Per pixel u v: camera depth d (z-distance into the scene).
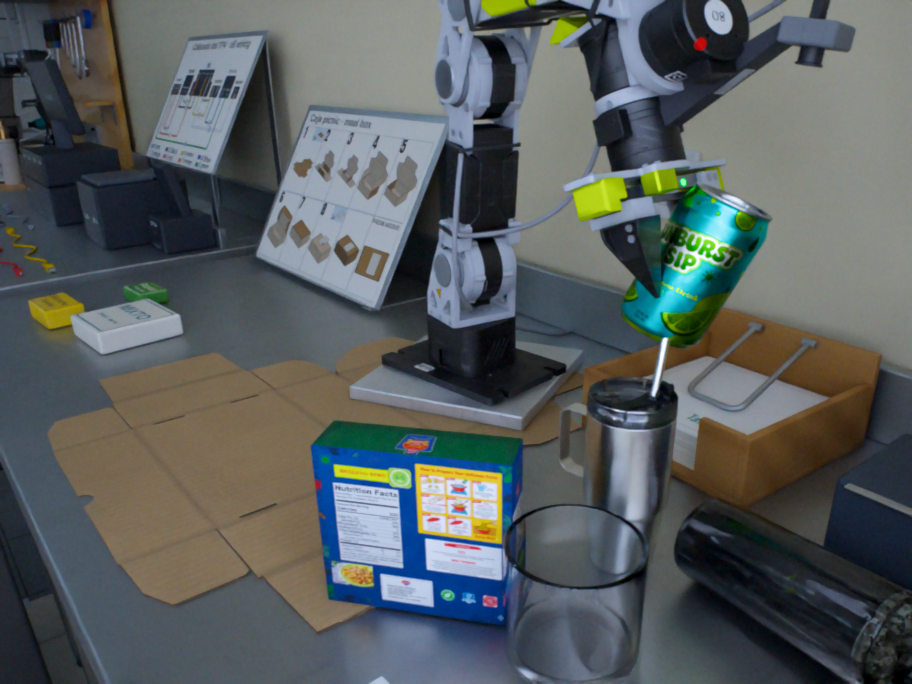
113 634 0.497
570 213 1.020
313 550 0.579
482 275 0.777
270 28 1.541
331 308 1.141
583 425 0.764
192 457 0.715
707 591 0.534
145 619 0.511
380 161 1.197
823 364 0.733
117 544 0.587
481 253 0.775
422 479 0.467
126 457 0.716
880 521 0.519
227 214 1.830
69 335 1.041
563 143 0.996
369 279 1.147
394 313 1.116
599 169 0.960
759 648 0.481
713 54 0.470
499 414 0.759
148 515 0.625
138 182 1.505
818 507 0.630
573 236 1.027
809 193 0.755
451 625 0.504
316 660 0.476
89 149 1.790
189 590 0.536
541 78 0.996
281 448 0.730
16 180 2.358
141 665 0.471
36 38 2.949
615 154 0.549
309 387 0.864
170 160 1.667
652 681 0.457
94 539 0.597
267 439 0.747
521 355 0.882
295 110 1.550
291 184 1.388
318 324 1.073
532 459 0.708
